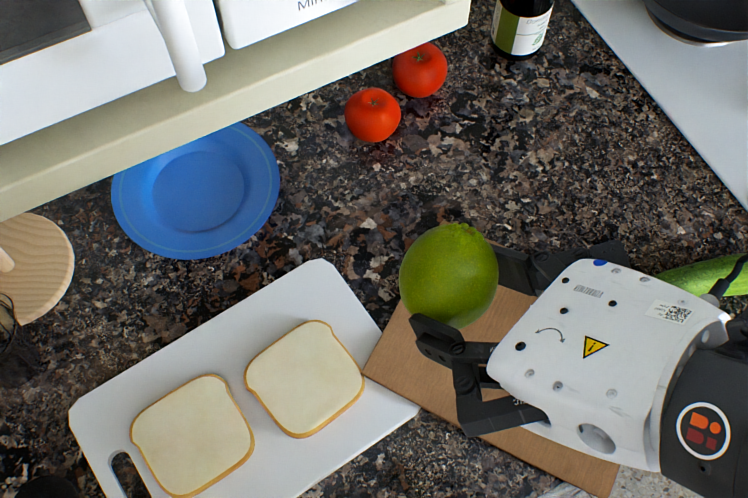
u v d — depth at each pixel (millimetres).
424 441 836
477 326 888
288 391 832
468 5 455
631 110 1027
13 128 376
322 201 960
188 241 914
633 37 1071
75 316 890
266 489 800
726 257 893
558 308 447
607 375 400
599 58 1063
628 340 409
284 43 431
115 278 911
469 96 1032
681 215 961
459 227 494
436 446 834
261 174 954
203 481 791
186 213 944
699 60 1056
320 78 442
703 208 965
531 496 814
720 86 1038
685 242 945
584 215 958
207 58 403
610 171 986
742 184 973
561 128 1013
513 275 515
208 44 395
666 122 1020
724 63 1055
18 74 352
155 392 841
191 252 906
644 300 428
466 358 458
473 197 966
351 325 878
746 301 913
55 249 912
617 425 387
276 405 826
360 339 871
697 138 1001
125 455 824
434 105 1025
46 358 868
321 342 856
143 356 871
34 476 813
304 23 437
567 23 1089
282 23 409
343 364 846
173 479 791
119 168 419
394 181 974
